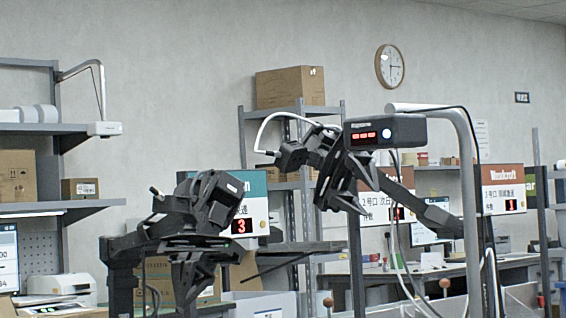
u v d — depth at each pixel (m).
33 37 5.642
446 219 2.076
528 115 9.335
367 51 7.726
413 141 1.777
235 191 1.842
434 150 8.259
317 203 2.019
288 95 6.607
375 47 7.798
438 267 7.006
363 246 7.547
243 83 6.773
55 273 5.604
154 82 6.233
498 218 8.868
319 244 5.957
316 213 7.141
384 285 7.293
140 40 6.177
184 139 6.376
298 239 7.054
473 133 1.977
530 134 9.338
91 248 5.827
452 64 8.519
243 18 6.811
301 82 6.542
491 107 8.901
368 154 1.966
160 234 1.988
